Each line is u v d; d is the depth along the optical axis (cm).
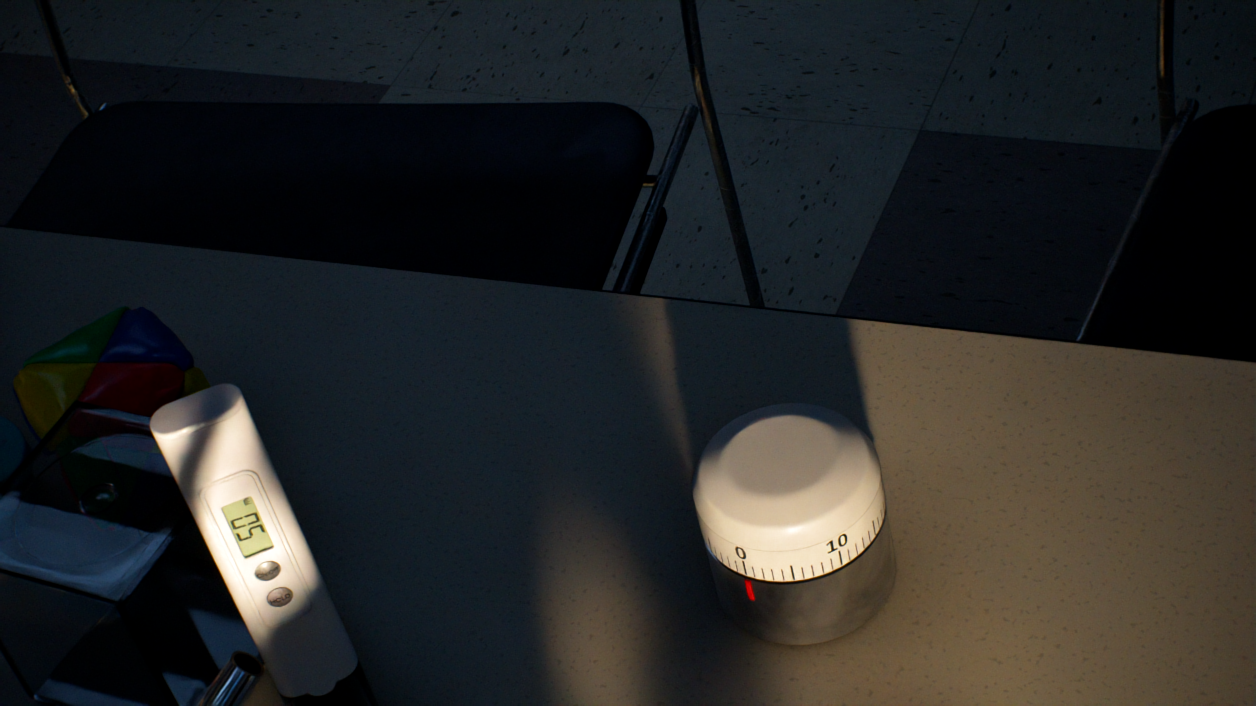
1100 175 199.6
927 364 79.0
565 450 79.4
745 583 68.6
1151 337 119.3
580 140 143.4
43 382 79.2
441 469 80.0
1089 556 70.8
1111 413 75.3
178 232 145.8
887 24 224.4
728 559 68.4
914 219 200.2
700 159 213.6
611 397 81.0
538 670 71.8
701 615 72.2
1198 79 207.3
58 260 94.7
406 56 238.1
